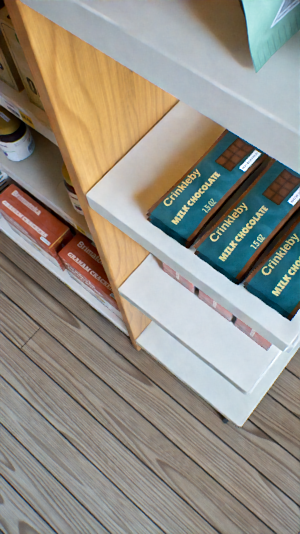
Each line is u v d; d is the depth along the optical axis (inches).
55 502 46.19
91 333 52.59
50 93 16.18
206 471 46.66
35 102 25.75
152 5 10.95
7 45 22.70
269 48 9.94
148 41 10.53
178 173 22.14
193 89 10.62
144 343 46.69
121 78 18.85
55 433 48.67
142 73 11.49
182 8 10.87
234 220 19.84
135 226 21.16
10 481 47.10
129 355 51.45
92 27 11.46
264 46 9.81
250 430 47.95
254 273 19.06
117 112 20.08
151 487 46.33
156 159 22.49
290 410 48.52
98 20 11.08
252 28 9.24
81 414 49.28
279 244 19.39
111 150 21.56
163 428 48.39
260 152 21.36
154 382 50.22
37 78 15.83
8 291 54.97
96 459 47.53
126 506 45.78
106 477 46.85
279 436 47.60
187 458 47.20
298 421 48.07
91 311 53.58
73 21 11.82
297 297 18.58
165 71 10.82
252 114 9.91
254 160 20.95
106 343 52.07
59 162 39.30
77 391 50.21
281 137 9.84
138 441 48.01
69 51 15.63
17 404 49.97
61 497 46.34
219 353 31.40
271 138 10.08
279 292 18.72
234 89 9.89
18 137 36.79
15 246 57.18
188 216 20.07
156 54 10.57
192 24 10.66
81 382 50.56
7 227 52.41
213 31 10.55
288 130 9.54
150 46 10.52
